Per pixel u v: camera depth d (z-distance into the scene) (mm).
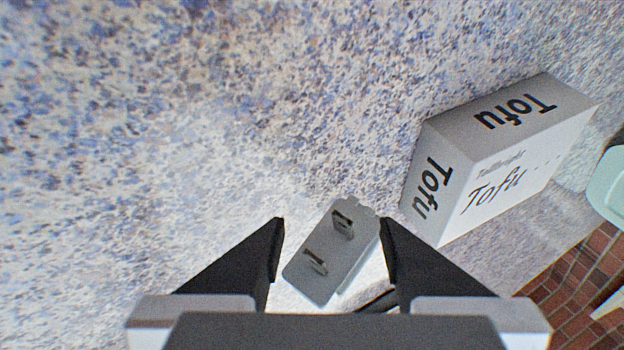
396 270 128
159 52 144
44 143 144
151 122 160
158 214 195
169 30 141
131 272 212
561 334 2294
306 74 186
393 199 315
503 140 252
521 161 275
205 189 200
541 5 249
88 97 141
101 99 144
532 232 647
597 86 384
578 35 299
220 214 219
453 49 231
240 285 111
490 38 243
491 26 236
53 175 153
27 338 203
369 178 276
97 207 174
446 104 266
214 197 208
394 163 280
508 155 255
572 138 299
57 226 169
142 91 150
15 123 134
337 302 397
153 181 180
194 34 146
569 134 290
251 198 224
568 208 670
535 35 268
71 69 132
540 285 2437
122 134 157
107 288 210
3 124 133
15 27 117
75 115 143
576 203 677
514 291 957
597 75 367
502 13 233
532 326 90
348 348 72
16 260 170
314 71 188
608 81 390
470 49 240
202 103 167
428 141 265
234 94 172
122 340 248
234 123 183
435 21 208
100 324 226
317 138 220
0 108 129
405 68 220
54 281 188
